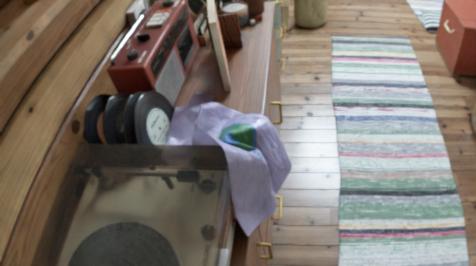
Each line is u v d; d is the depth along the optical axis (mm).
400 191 1431
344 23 2417
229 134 729
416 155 1544
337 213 1421
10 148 542
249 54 1028
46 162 659
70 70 737
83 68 790
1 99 515
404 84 1888
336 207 1442
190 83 973
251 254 737
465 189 1368
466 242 1195
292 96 1949
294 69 2112
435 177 1442
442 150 1535
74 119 762
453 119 1661
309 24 2369
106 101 758
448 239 1224
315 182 1544
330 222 1401
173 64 881
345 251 1292
